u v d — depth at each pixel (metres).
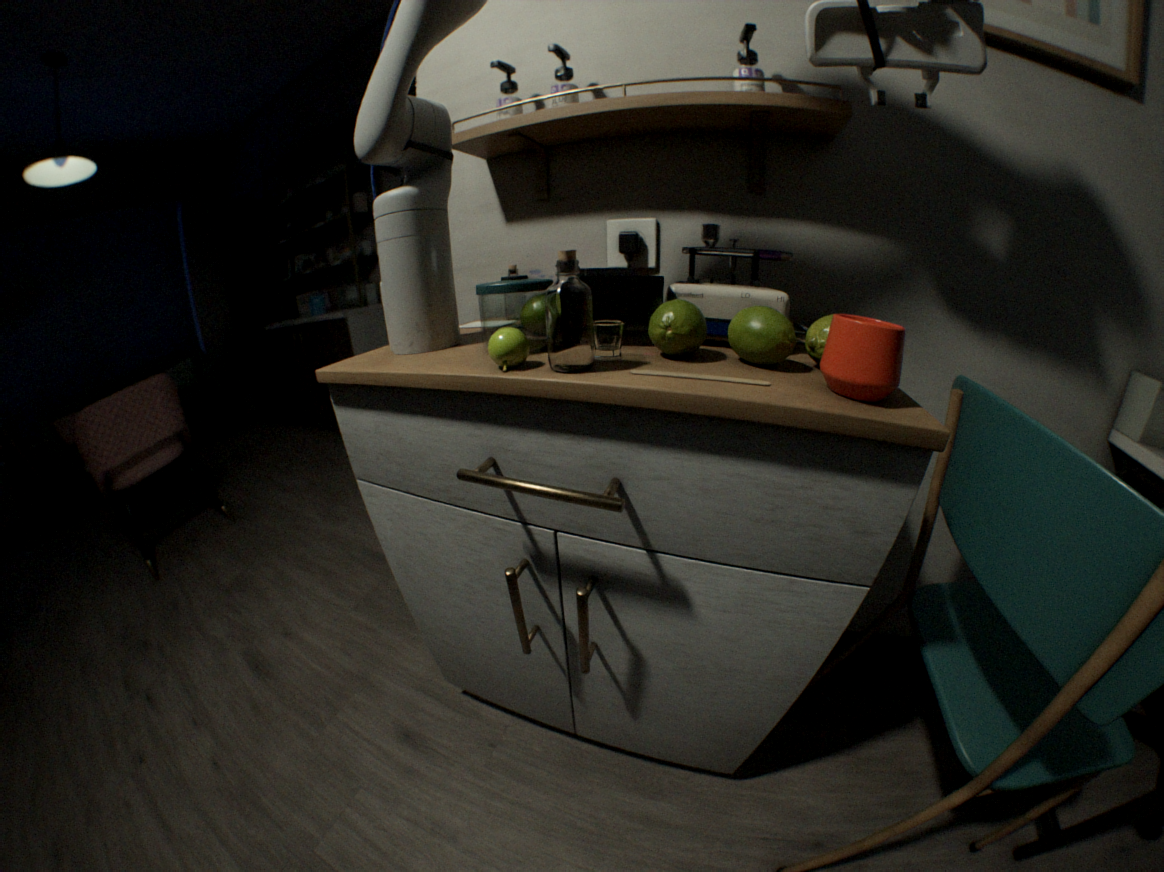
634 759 0.656
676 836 0.499
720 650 0.390
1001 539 0.224
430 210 0.364
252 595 1.016
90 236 1.198
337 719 0.696
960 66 0.141
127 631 0.734
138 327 1.868
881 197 0.397
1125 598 0.088
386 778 0.589
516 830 0.521
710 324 0.393
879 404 0.243
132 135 1.023
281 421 2.574
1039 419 0.405
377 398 0.400
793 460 0.267
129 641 0.703
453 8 0.209
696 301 0.386
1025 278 0.332
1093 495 0.123
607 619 0.429
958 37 0.120
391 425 0.411
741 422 0.270
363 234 1.898
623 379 0.292
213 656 0.769
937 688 0.318
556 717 0.634
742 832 0.485
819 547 0.290
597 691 0.526
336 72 1.393
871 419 0.220
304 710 0.698
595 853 0.481
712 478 0.299
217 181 2.081
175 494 1.573
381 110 0.275
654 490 0.324
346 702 0.741
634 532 0.353
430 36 0.228
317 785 0.537
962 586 0.443
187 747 0.499
